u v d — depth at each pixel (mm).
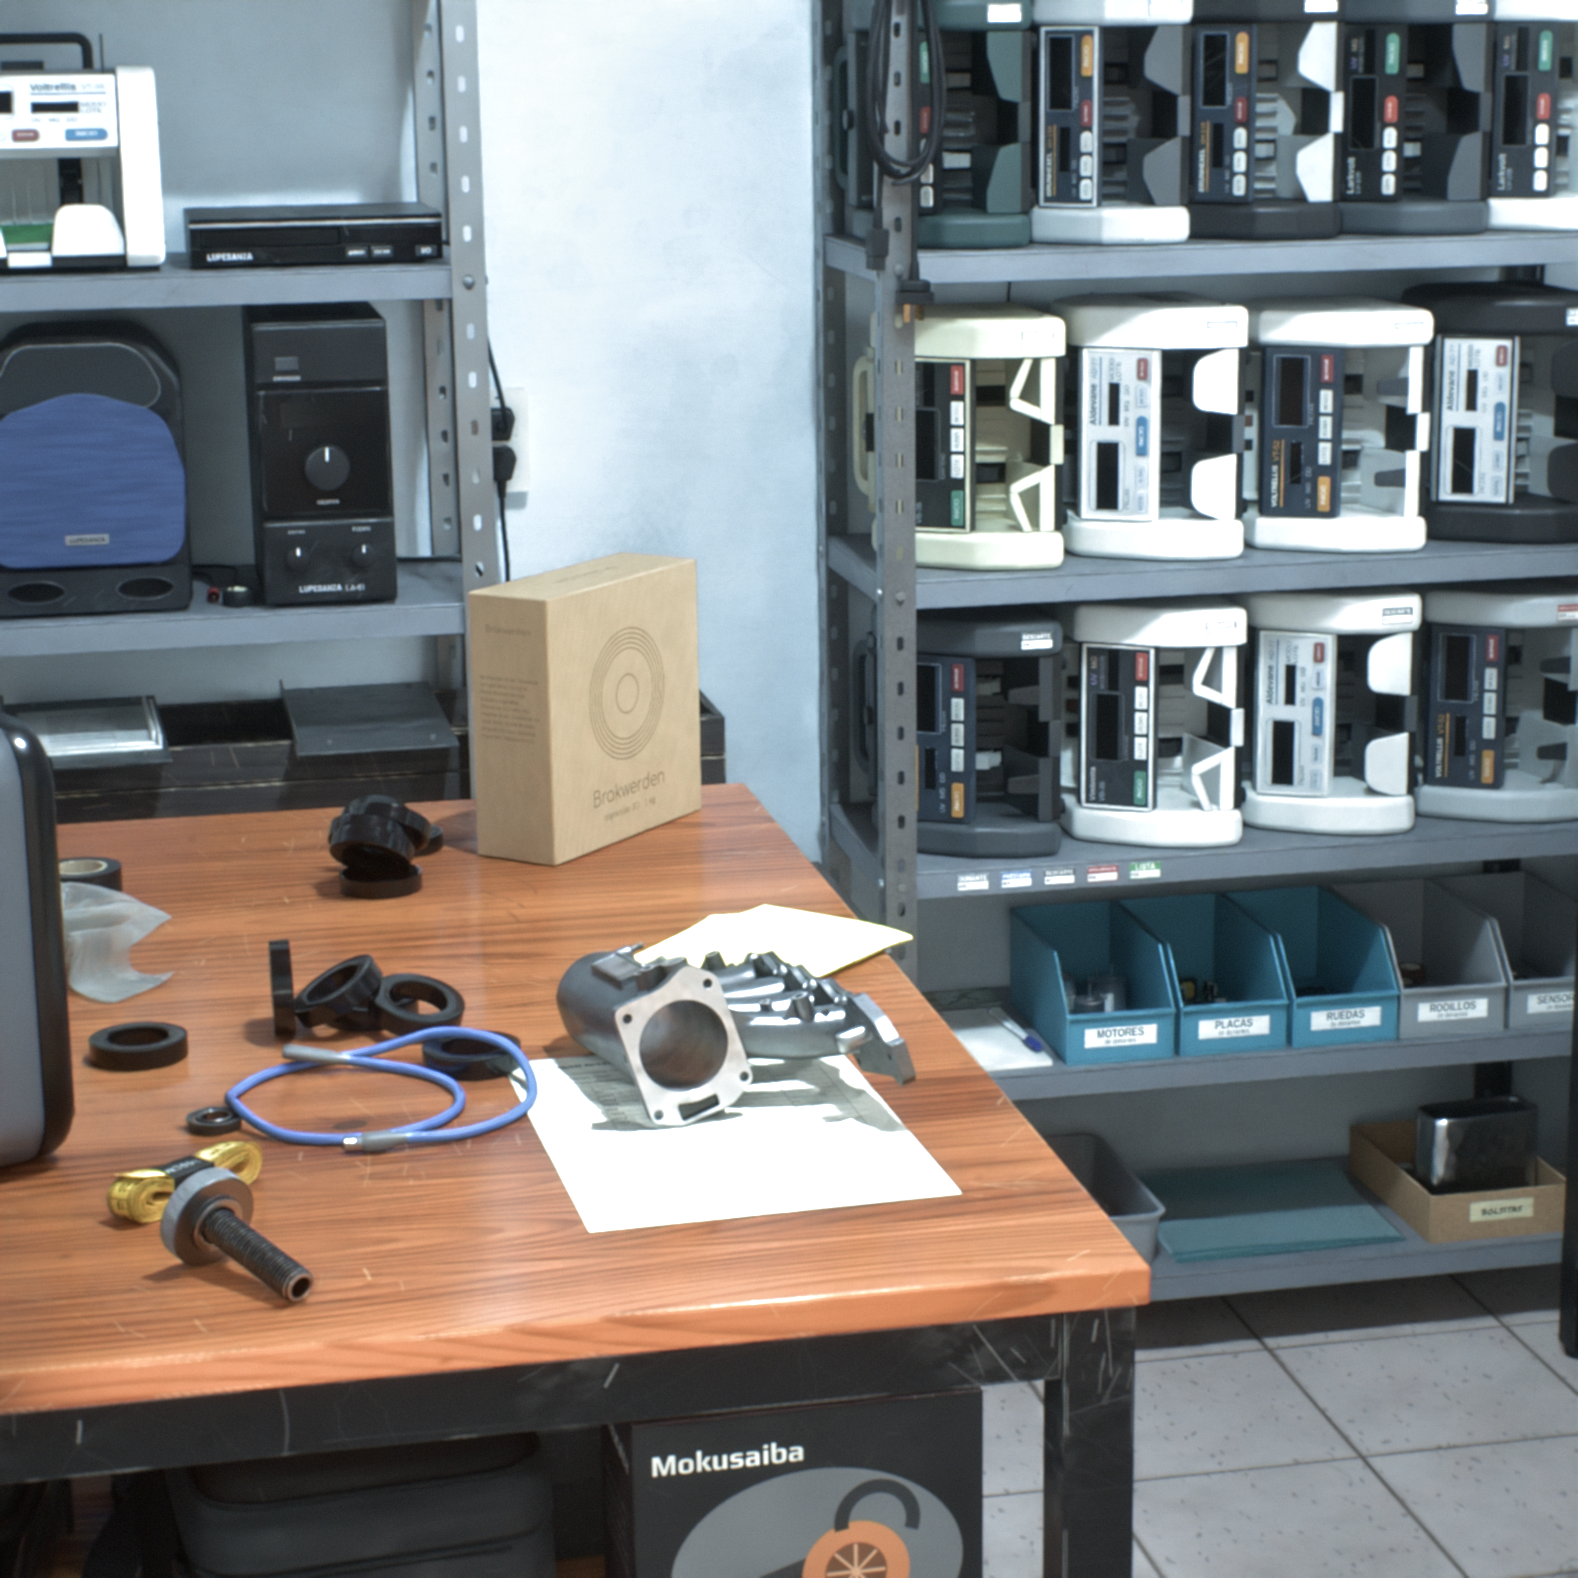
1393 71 3553
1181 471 3707
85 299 3294
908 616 3533
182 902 2416
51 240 3317
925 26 3365
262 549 3412
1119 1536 1741
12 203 3377
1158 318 3552
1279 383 3632
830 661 3875
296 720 3566
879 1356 1688
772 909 2349
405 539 3750
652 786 2602
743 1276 1694
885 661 3540
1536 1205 3882
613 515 3793
